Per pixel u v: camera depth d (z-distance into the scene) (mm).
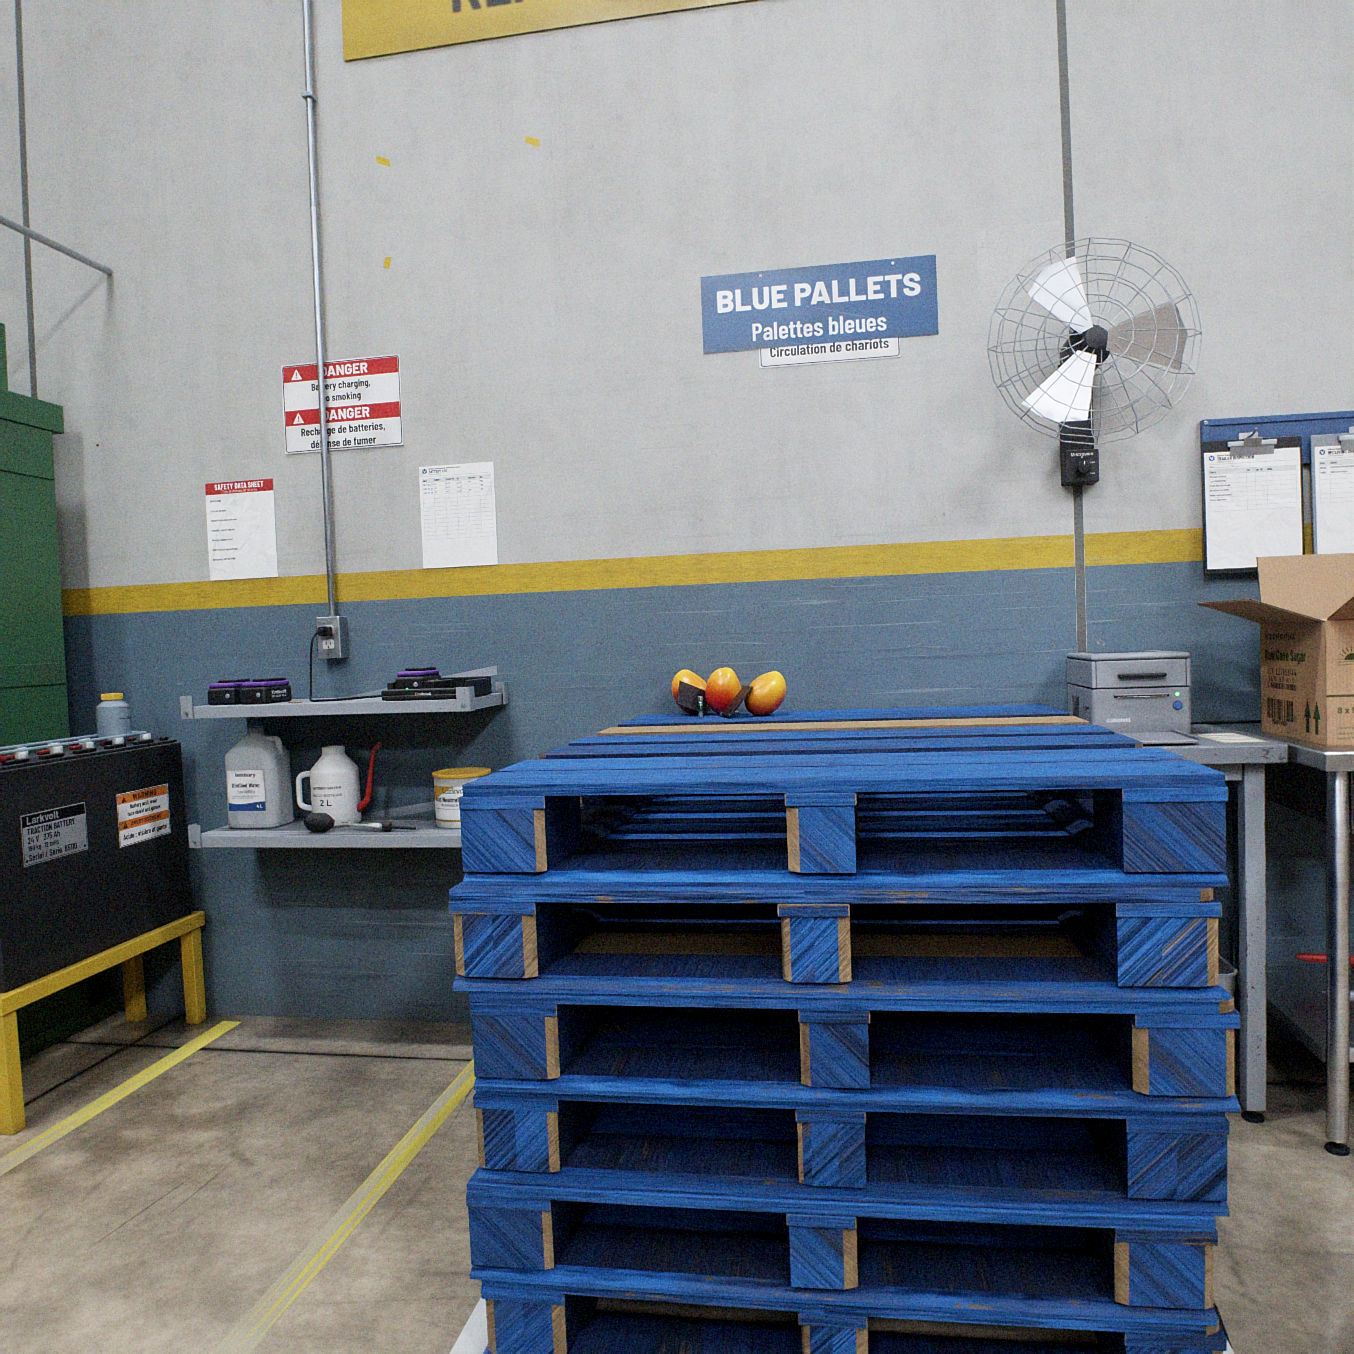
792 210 2531
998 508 2481
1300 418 2336
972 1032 1523
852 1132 1327
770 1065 1395
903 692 2540
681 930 1686
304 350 2769
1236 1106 1234
